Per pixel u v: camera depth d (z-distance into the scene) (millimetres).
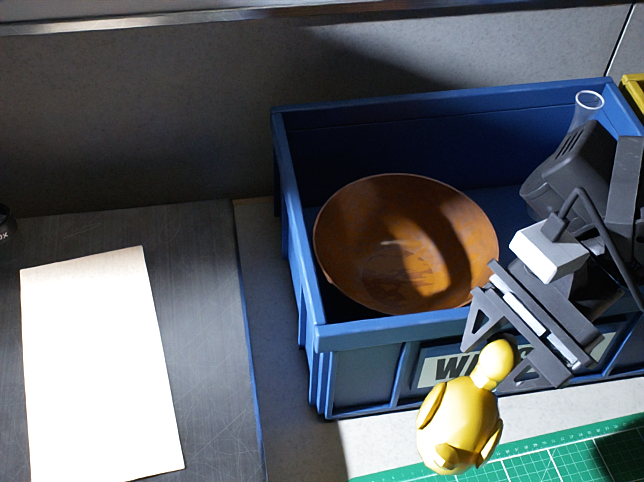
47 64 803
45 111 849
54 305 785
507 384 591
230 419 715
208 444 698
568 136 574
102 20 756
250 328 851
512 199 972
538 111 898
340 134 872
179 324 781
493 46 881
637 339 770
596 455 764
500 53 891
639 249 527
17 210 959
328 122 855
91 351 754
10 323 775
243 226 946
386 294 850
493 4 836
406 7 802
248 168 967
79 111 857
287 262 912
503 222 947
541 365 563
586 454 764
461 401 606
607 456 763
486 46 879
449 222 875
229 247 847
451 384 627
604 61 926
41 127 865
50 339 760
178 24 774
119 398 723
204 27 800
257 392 800
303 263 698
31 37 776
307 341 795
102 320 777
